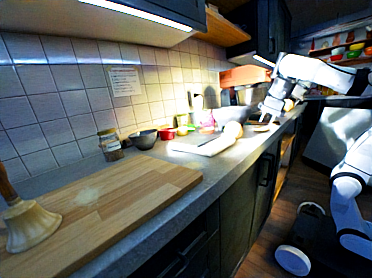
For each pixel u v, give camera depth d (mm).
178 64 927
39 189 392
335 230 800
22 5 316
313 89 3119
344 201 593
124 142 685
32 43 433
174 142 537
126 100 739
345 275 578
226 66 1332
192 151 471
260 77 808
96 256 170
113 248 181
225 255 525
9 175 460
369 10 2083
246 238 742
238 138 587
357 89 336
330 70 372
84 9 391
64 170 530
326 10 2166
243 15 1056
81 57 551
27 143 484
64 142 576
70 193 311
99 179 364
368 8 1876
